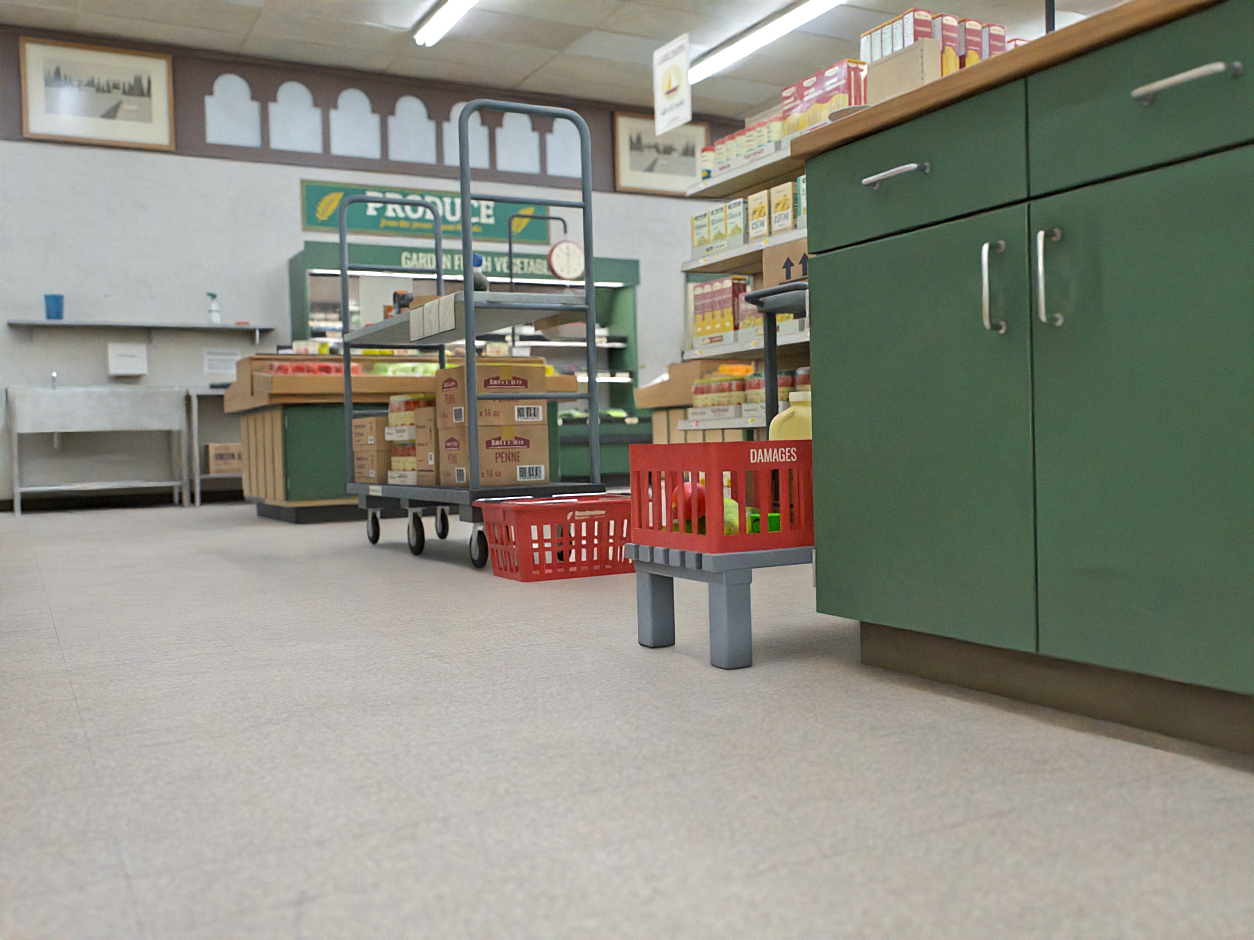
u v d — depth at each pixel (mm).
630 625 2470
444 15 8510
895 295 1752
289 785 1355
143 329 9198
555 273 7614
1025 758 1379
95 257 9028
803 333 4249
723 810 1218
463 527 5656
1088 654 1461
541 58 9837
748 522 2142
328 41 9280
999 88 1556
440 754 1473
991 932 902
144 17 8665
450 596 3039
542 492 3648
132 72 9096
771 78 10563
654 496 2120
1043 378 1508
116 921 972
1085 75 1433
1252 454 1259
